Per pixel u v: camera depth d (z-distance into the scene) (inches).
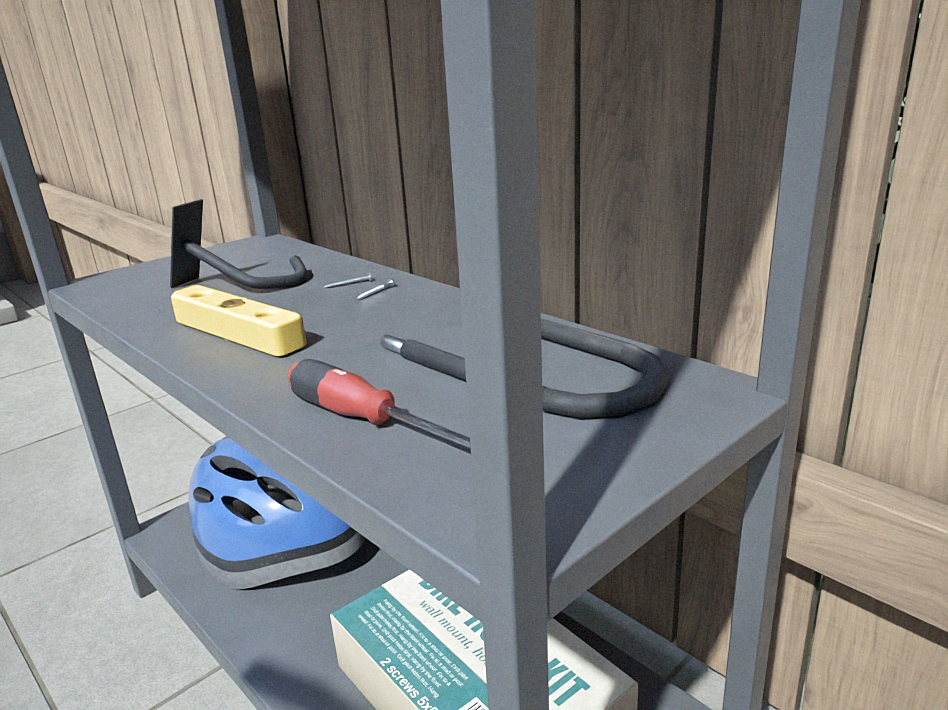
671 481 17.23
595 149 28.47
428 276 38.67
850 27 16.94
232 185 44.40
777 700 30.62
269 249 37.74
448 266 37.20
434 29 32.64
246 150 38.42
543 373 22.83
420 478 17.92
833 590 27.03
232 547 34.26
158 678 35.57
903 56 20.22
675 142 25.91
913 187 20.98
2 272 96.74
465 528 16.05
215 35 40.12
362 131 38.92
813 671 28.84
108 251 77.65
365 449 19.30
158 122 57.67
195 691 34.73
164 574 36.37
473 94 10.34
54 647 37.81
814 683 28.99
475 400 12.58
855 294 23.06
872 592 24.16
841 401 24.49
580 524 15.96
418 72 34.27
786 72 22.46
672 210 26.86
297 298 30.56
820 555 25.12
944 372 21.94
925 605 23.00
